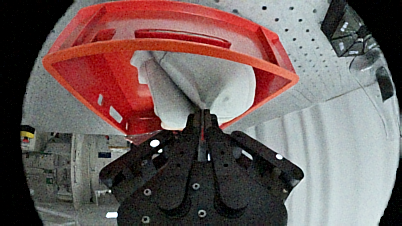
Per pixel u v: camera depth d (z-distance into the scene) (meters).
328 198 0.306
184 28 0.086
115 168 0.060
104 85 0.148
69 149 1.723
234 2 0.090
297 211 0.406
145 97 0.273
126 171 0.059
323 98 0.326
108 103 0.172
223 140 0.087
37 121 0.217
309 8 0.077
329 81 0.226
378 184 0.159
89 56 0.093
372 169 0.187
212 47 0.076
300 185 0.421
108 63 0.143
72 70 0.072
